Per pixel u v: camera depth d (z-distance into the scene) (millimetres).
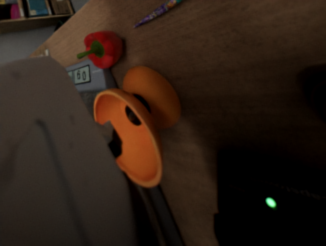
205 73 203
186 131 221
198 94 210
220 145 191
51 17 1531
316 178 129
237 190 139
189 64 219
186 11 222
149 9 268
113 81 321
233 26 182
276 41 156
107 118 232
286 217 115
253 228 121
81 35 435
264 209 123
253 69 169
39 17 1428
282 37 153
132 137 211
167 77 243
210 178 199
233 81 182
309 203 117
